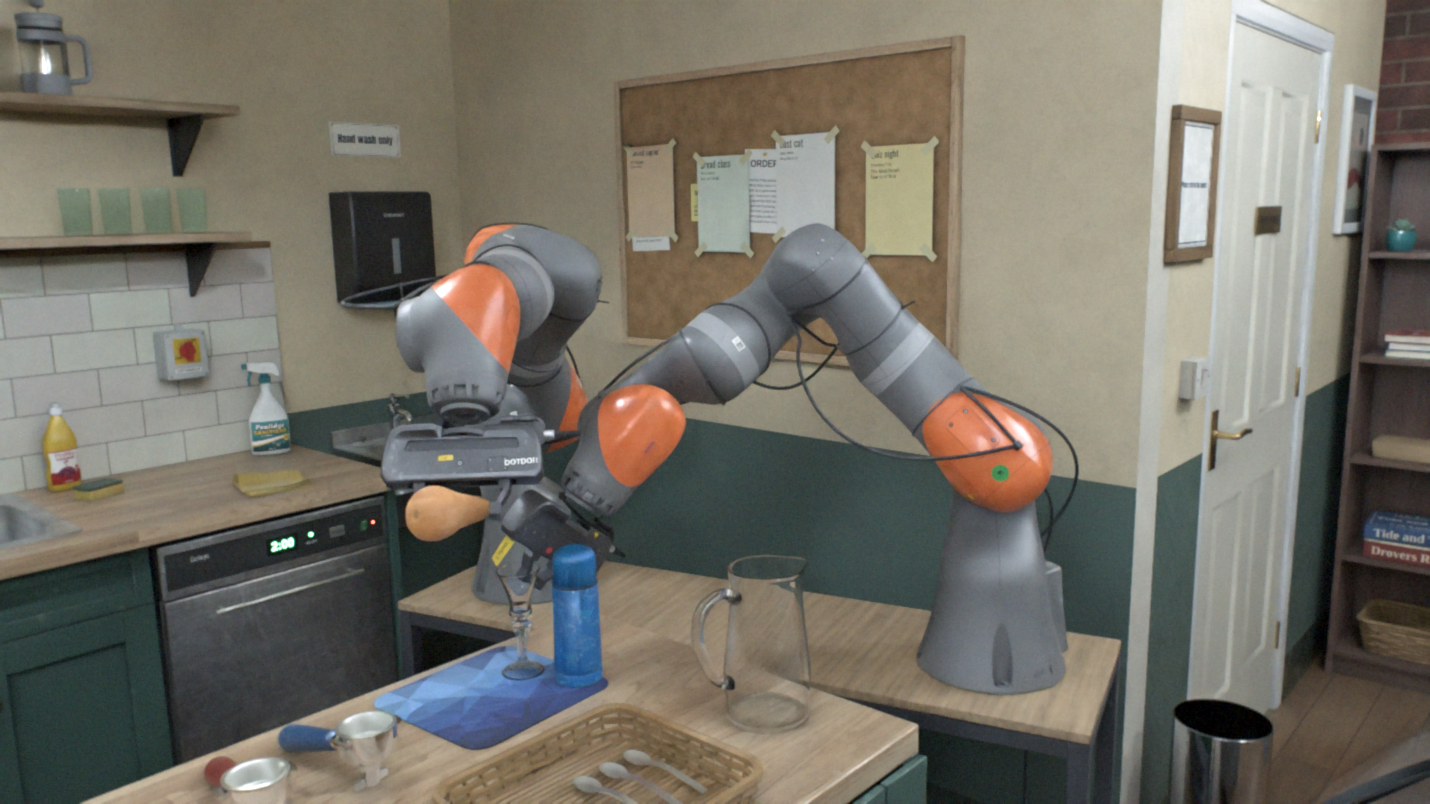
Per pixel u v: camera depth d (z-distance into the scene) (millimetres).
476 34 3440
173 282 2950
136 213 2868
